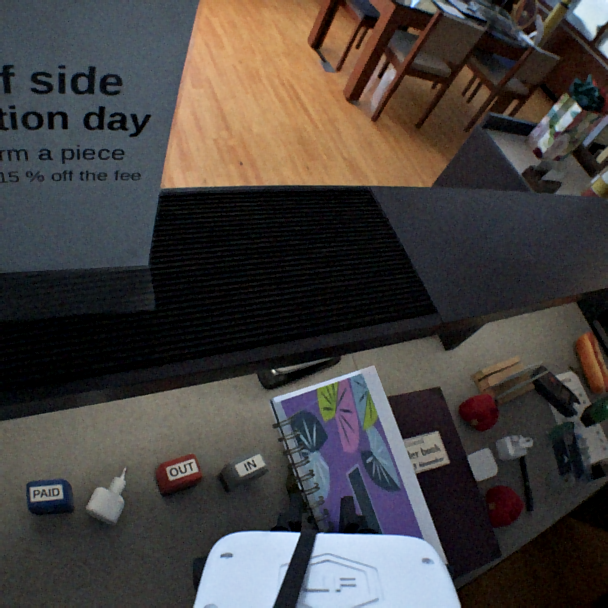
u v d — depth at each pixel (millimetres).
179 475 513
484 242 705
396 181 2612
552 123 1344
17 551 462
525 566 1600
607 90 4093
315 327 496
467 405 771
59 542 485
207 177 2105
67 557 480
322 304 517
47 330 392
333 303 524
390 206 665
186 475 516
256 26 3132
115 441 574
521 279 691
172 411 623
